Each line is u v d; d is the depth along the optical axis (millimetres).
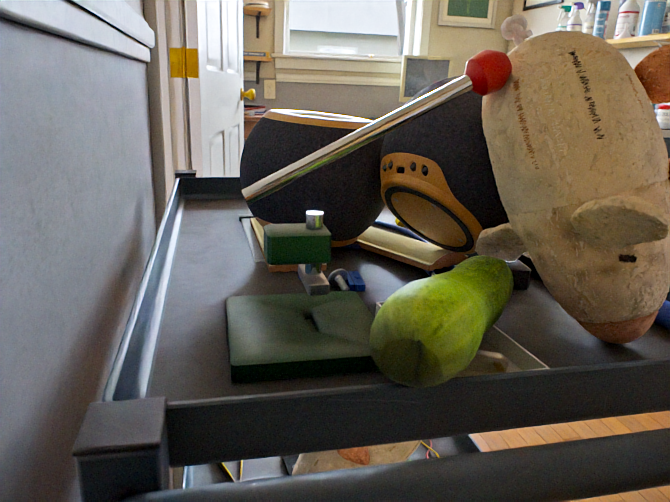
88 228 352
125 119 521
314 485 155
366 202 436
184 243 495
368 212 445
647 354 313
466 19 3444
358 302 344
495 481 163
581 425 1615
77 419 309
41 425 245
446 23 3417
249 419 209
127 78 541
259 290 389
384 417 223
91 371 347
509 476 164
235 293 382
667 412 1697
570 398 242
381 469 162
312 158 282
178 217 586
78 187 329
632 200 231
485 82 283
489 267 303
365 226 460
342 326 309
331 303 341
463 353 207
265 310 327
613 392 247
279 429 213
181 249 477
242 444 212
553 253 300
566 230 290
